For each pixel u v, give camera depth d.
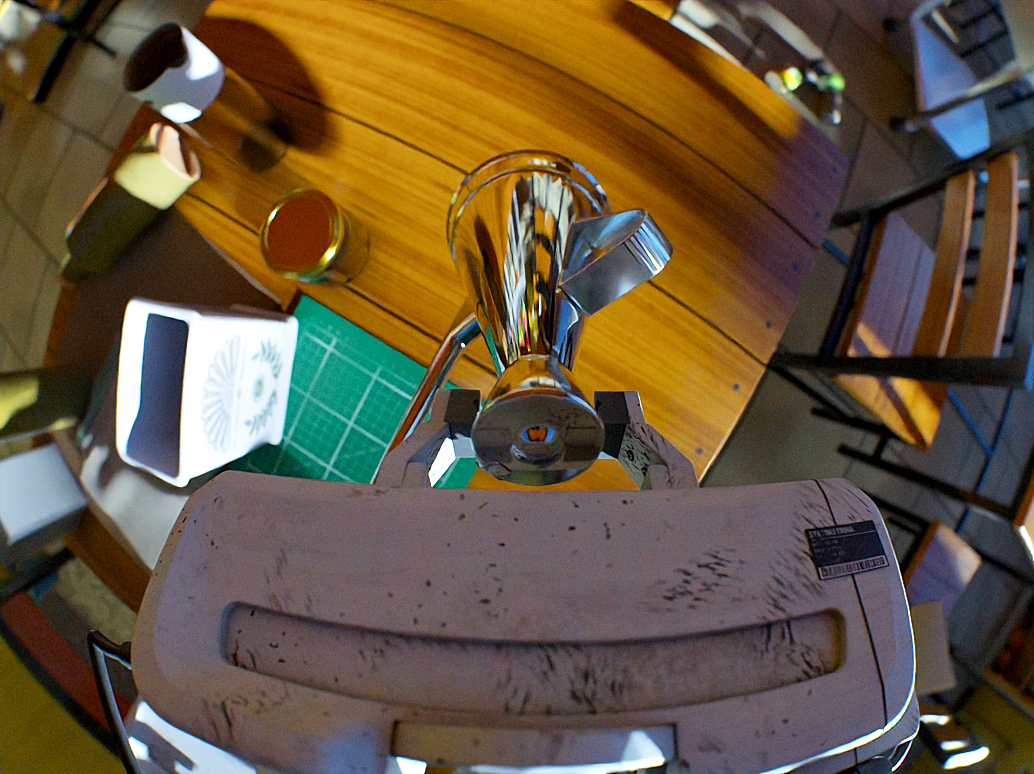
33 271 1.025
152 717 0.182
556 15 0.341
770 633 0.074
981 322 0.324
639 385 0.383
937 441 1.154
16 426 0.251
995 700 1.183
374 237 0.366
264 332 0.313
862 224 0.672
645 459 0.127
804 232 0.369
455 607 0.082
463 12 0.340
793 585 0.080
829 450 1.143
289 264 0.284
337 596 0.083
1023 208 0.737
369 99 0.350
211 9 0.324
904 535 1.193
